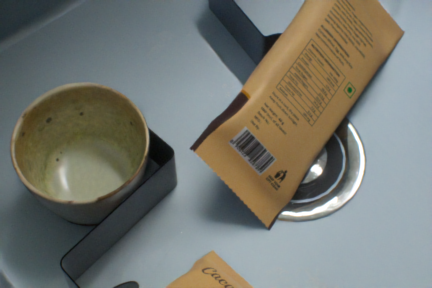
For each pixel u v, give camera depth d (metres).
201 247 0.632
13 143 0.599
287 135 0.629
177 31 0.708
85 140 0.652
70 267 0.601
